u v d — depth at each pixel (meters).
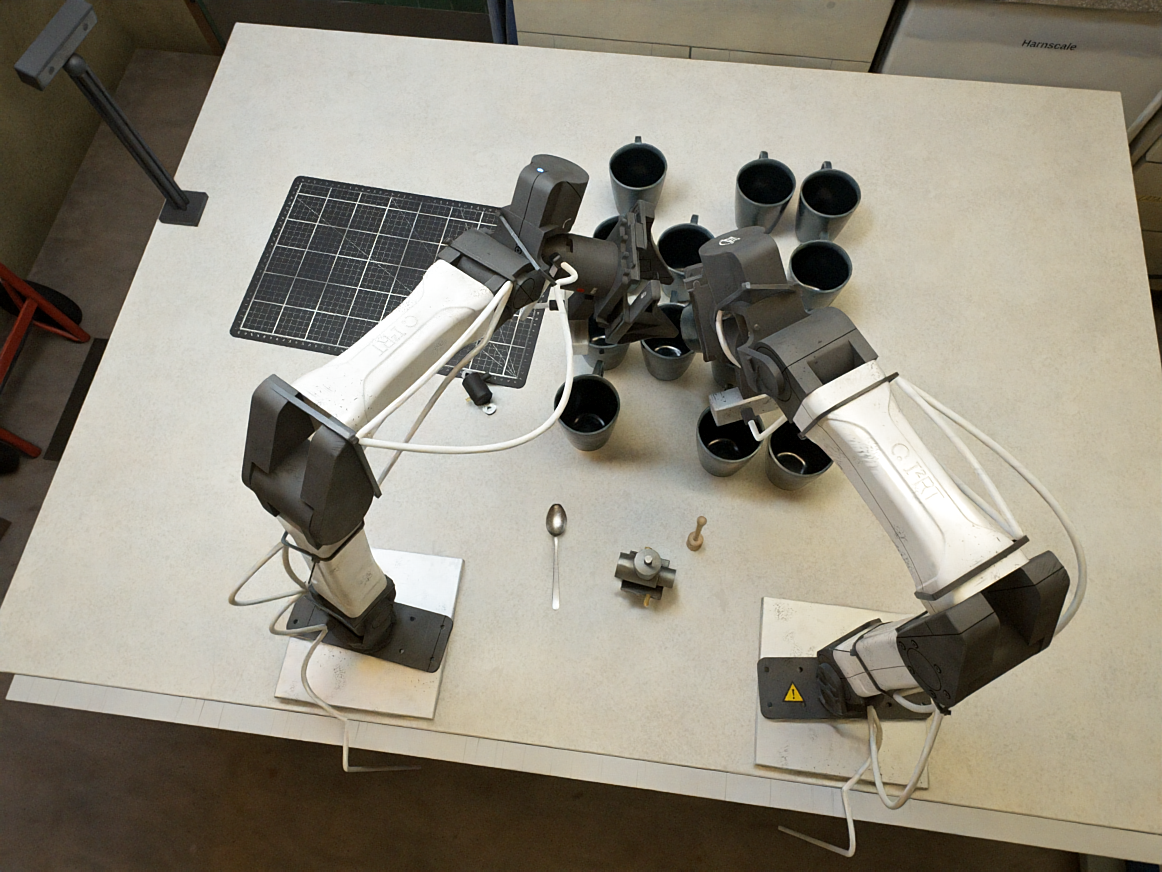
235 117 1.341
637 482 1.083
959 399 1.119
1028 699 0.969
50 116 2.181
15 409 2.024
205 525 1.074
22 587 1.048
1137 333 1.151
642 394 1.132
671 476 1.085
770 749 0.941
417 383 0.628
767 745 0.943
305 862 1.625
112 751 1.713
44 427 2.003
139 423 1.133
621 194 1.177
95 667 1.007
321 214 1.260
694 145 1.297
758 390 0.655
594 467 1.093
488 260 0.718
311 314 1.191
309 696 0.975
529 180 0.724
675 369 1.087
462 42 1.393
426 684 0.977
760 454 1.095
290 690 0.978
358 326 1.182
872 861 1.603
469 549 1.053
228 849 1.637
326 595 0.847
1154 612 1.004
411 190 1.276
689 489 1.078
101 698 0.996
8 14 2.012
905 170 1.269
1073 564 1.029
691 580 1.032
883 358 1.145
